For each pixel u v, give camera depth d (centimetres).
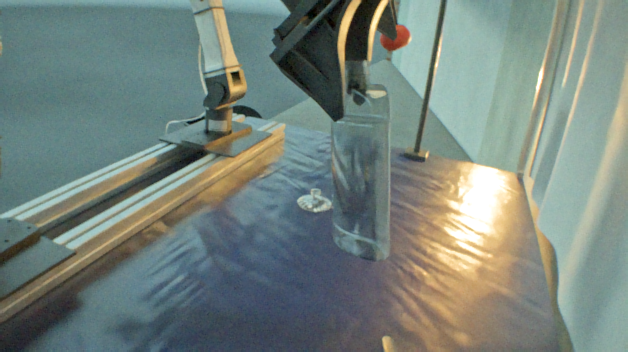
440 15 104.7
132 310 52.9
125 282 57.7
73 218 71.2
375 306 58.8
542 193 93.6
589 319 50.4
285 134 125.2
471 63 400.9
